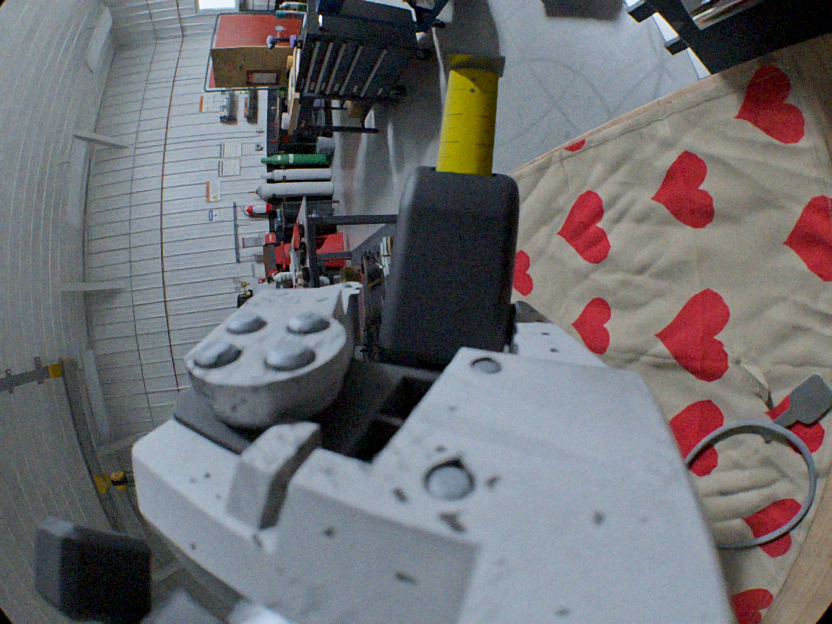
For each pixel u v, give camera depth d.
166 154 4.109
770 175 0.102
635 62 0.785
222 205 4.549
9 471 1.326
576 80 1.030
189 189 4.311
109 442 3.530
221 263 4.534
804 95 0.067
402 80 2.386
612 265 0.214
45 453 1.990
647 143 0.169
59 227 2.801
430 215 0.082
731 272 0.134
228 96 4.280
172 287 4.215
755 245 0.118
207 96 4.328
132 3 2.678
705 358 0.150
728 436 0.136
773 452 0.107
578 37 0.949
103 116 3.505
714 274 0.145
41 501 1.635
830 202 0.072
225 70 2.144
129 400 3.829
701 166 0.140
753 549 0.102
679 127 0.145
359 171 3.699
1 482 1.163
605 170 0.205
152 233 4.067
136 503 3.668
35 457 1.796
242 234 4.690
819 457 0.078
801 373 0.095
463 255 0.080
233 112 4.563
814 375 0.087
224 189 4.554
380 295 2.587
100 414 3.042
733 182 0.124
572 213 0.241
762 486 0.109
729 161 0.123
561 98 1.122
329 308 0.053
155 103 3.943
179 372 4.218
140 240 3.979
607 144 0.198
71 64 2.248
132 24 3.096
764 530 0.099
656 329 0.185
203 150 4.380
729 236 0.132
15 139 1.595
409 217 0.083
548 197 0.262
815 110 0.065
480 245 0.080
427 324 0.081
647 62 0.746
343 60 1.805
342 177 4.470
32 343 2.166
